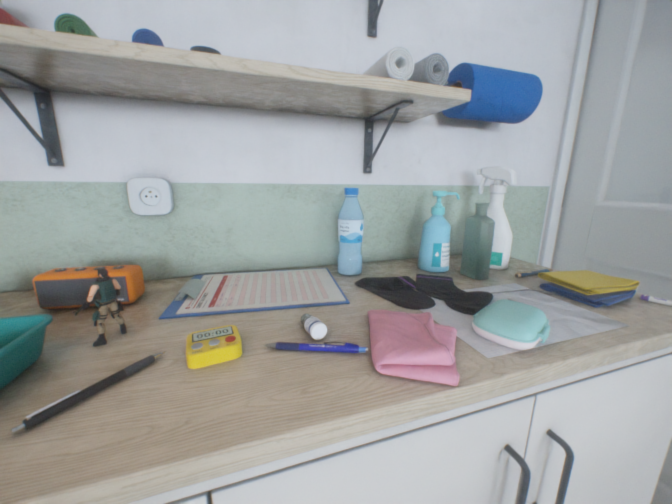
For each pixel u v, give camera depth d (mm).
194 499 265
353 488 326
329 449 304
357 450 316
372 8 691
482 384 329
